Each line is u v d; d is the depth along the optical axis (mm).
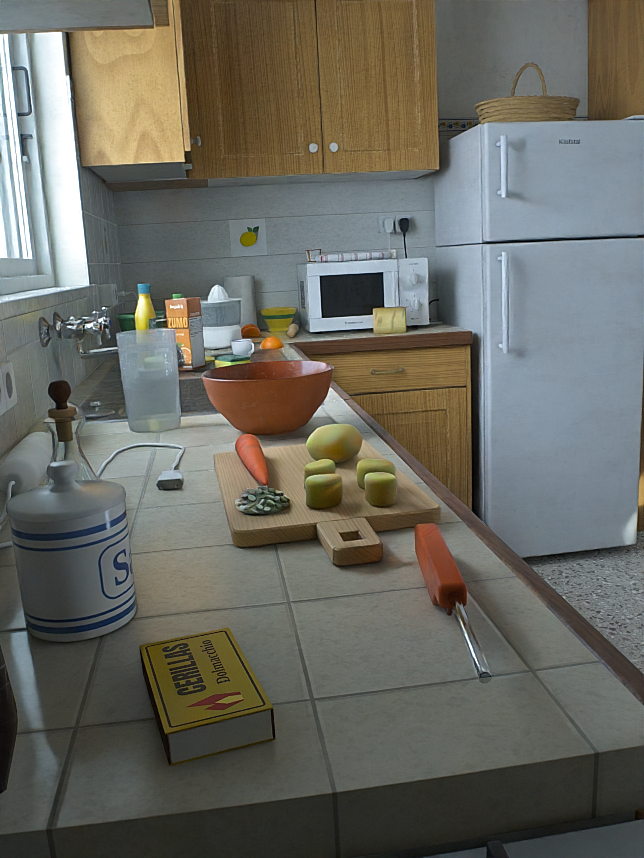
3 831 389
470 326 2865
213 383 1218
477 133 2616
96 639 594
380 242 3218
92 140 2213
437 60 3105
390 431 2776
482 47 3118
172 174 2600
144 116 2220
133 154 2237
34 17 894
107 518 588
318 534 773
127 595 614
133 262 3096
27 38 2065
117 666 552
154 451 1194
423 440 2800
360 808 413
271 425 1232
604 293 2716
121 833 396
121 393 1750
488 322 2682
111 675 540
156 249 3098
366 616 610
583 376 2769
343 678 522
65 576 576
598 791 434
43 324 1549
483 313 2735
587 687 493
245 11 2667
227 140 2751
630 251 2698
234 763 437
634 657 2219
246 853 409
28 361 1437
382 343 2680
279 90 2736
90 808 404
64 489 598
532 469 2816
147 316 2102
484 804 424
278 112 2751
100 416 1478
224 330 2532
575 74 3193
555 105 2786
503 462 2794
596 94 3128
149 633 600
